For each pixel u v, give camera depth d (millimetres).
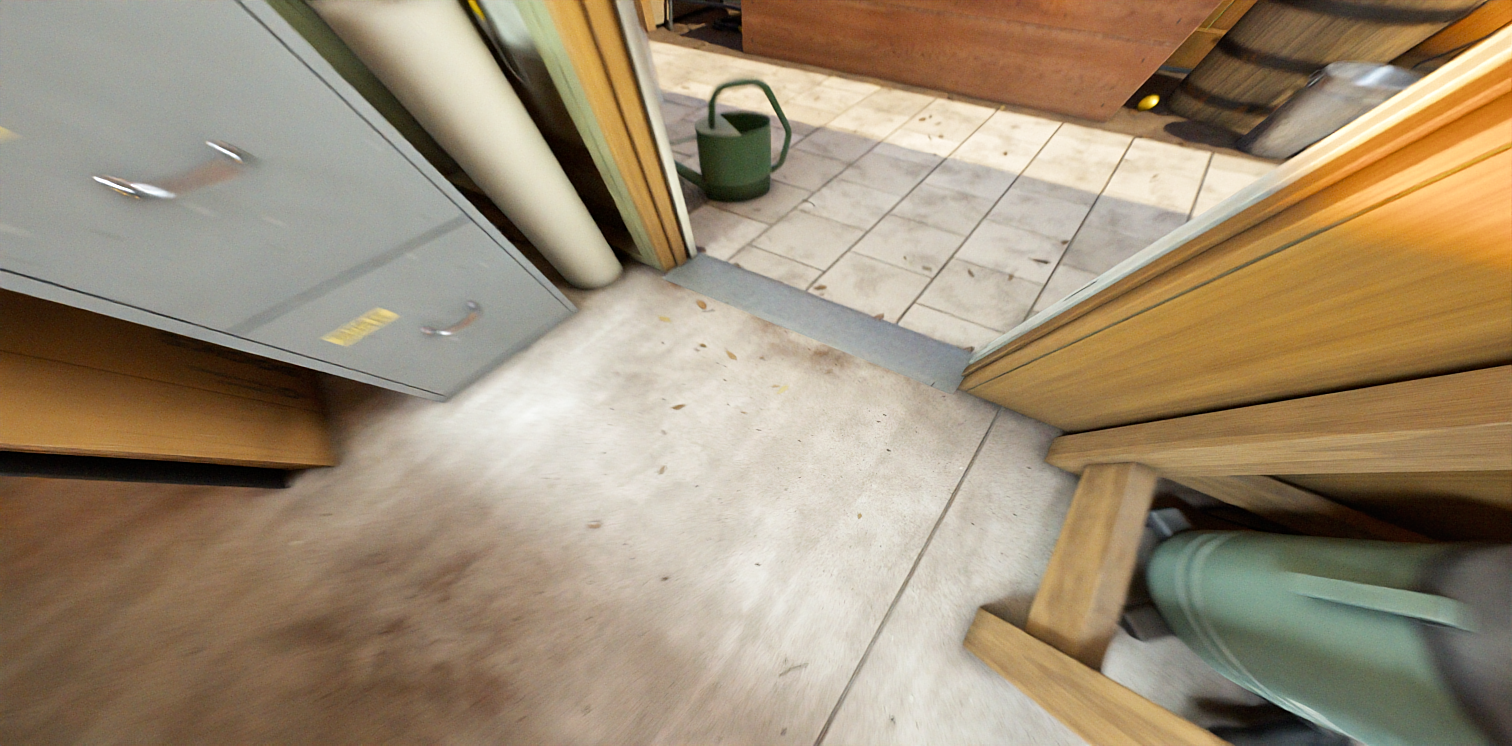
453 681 535
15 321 458
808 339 862
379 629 569
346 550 629
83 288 354
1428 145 241
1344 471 378
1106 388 564
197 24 314
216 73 335
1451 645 287
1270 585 406
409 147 471
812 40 1624
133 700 526
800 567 609
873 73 1625
